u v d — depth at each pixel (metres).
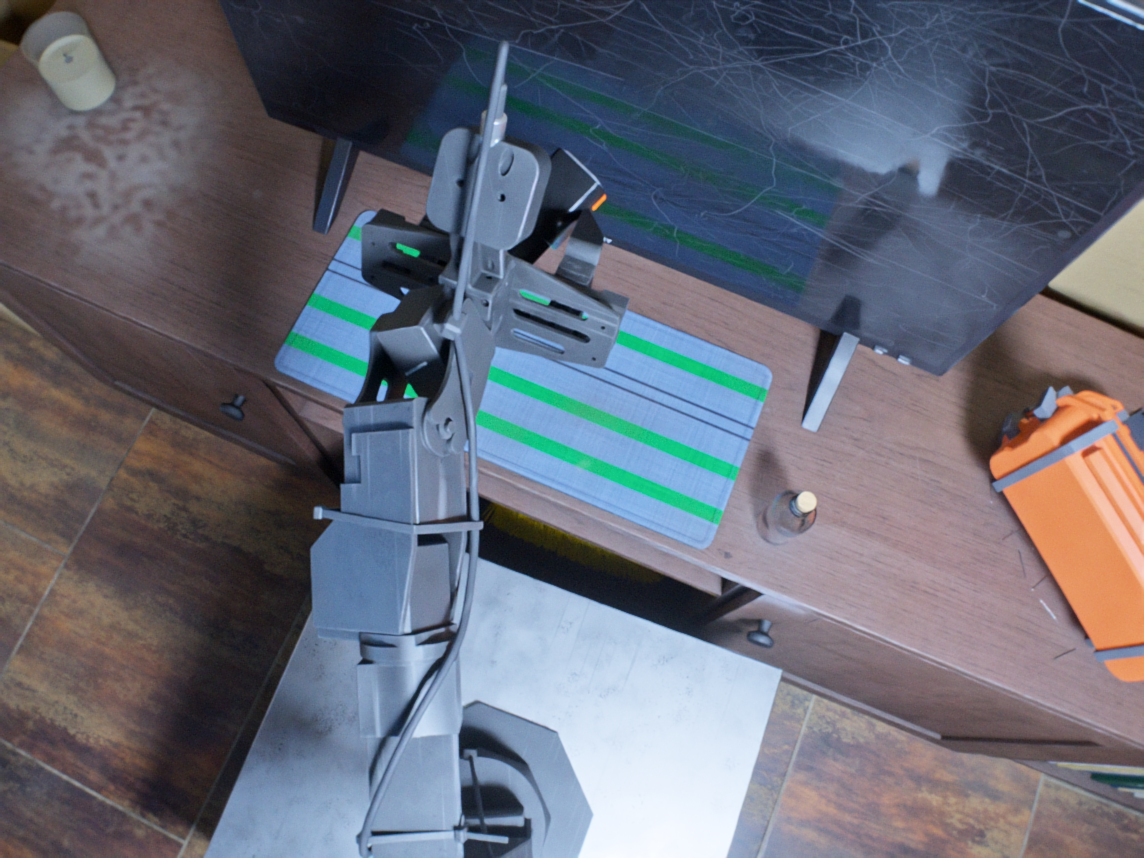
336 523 0.391
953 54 0.470
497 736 0.820
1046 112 0.476
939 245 0.624
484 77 0.665
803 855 1.218
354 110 0.782
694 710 0.843
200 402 1.154
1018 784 1.259
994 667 0.751
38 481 1.357
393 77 0.712
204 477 1.371
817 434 0.818
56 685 1.254
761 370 0.834
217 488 1.366
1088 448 0.637
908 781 1.257
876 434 0.820
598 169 0.717
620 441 0.805
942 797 1.250
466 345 0.401
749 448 0.811
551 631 0.864
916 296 0.692
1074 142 0.486
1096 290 0.941
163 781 1.217
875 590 0.770
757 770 1.257
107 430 1.390
